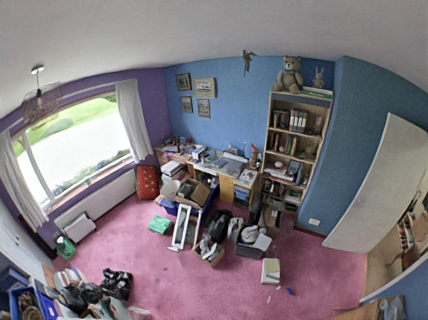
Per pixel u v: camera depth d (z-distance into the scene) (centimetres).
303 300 110.9
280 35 81.0
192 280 146.3
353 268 125.2
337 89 117.6
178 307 113.7
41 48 18.4
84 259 137.6
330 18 37.3
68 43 33.8
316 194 164.7
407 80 53.5
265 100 200.9
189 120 295.3
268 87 190.0
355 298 83.3
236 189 236.1
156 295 123.2
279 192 233.1
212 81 223.6
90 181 195.4
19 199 66.0
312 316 87.8
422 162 58.9
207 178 274.6
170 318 99.5
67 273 85.6
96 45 56.8
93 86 163.9
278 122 189.3
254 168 234.2
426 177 96.1
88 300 76.5
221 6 45.0
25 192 79.0
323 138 155.6
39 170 114.7
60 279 68.5
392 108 78.9
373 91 86.4
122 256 162.1
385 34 22.5
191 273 154.6
